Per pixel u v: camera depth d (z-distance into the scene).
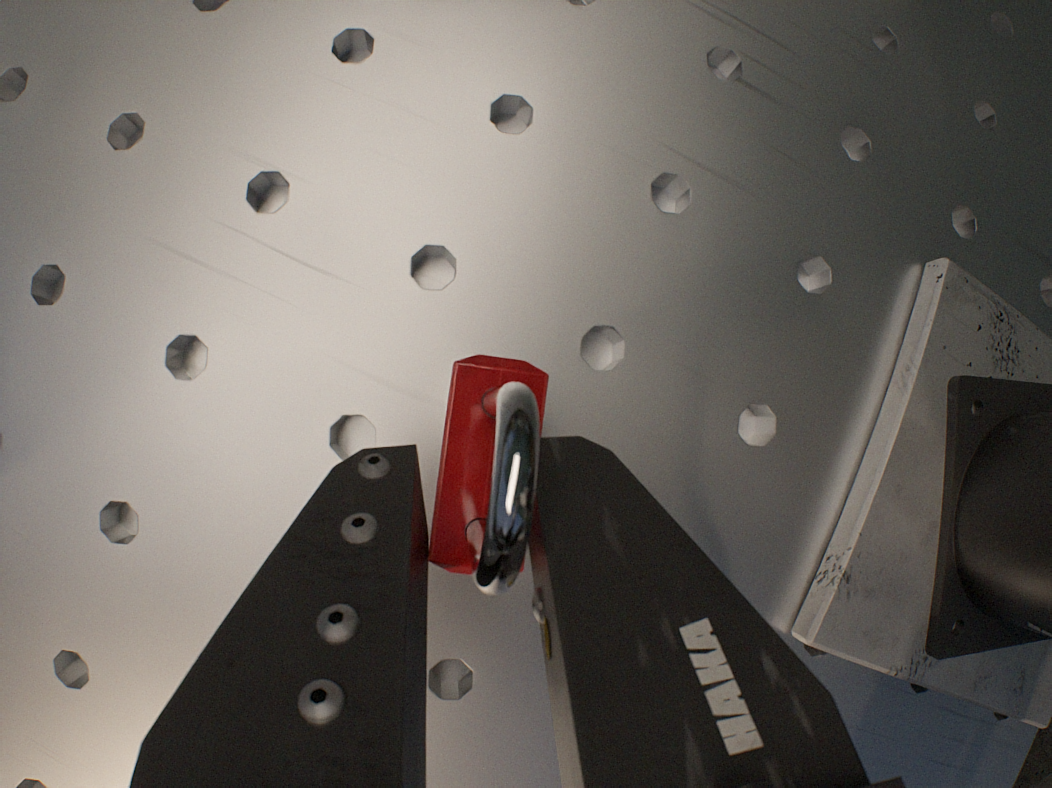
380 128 0.163
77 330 0.152
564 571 0.088
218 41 0.158
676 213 0.172
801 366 0.175
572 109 0.169
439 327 0.163
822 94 0.179
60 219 0.152
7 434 0.148
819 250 0.177
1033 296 0.188
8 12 0.150
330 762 0.064
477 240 0.165
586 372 0.167
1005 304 0.173
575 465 0.108
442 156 0.165
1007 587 0.143
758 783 0.056
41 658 0.147
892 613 0.165
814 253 0.176
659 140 0.172
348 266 0.161
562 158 0.168
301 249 0.160
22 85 0.159
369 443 0.172
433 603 0.161
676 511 0.169
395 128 0.163
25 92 0.150
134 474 0.153
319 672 0.074
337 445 0.169
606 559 0.090
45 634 0.148
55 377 0.151
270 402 0.158
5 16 0.150
